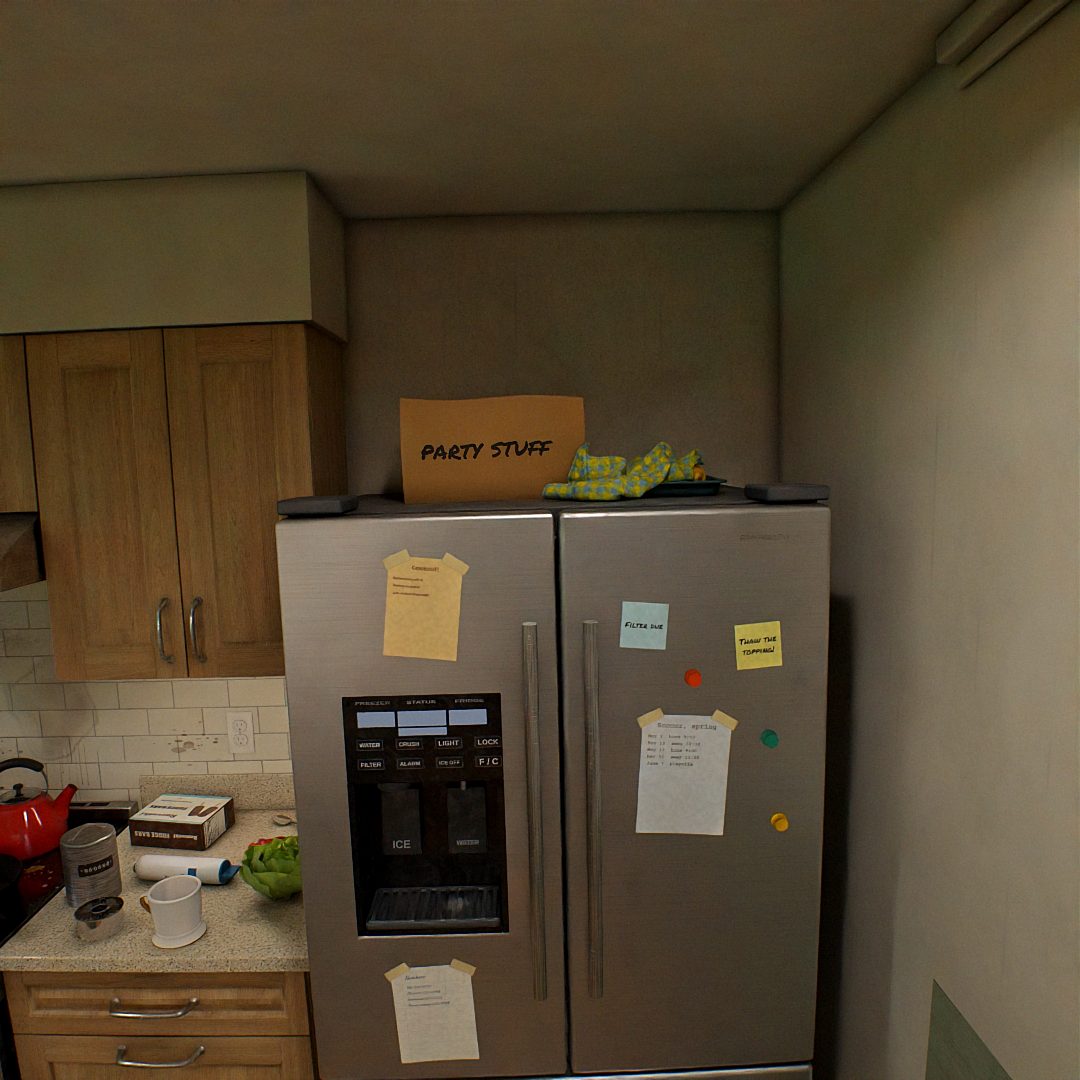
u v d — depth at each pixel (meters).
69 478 1.625
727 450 1.975
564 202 1.811
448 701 1.264
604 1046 1.343
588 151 1.500
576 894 1.309
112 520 1.636
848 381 1.538
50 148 1.368
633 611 1.253
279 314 1.579
